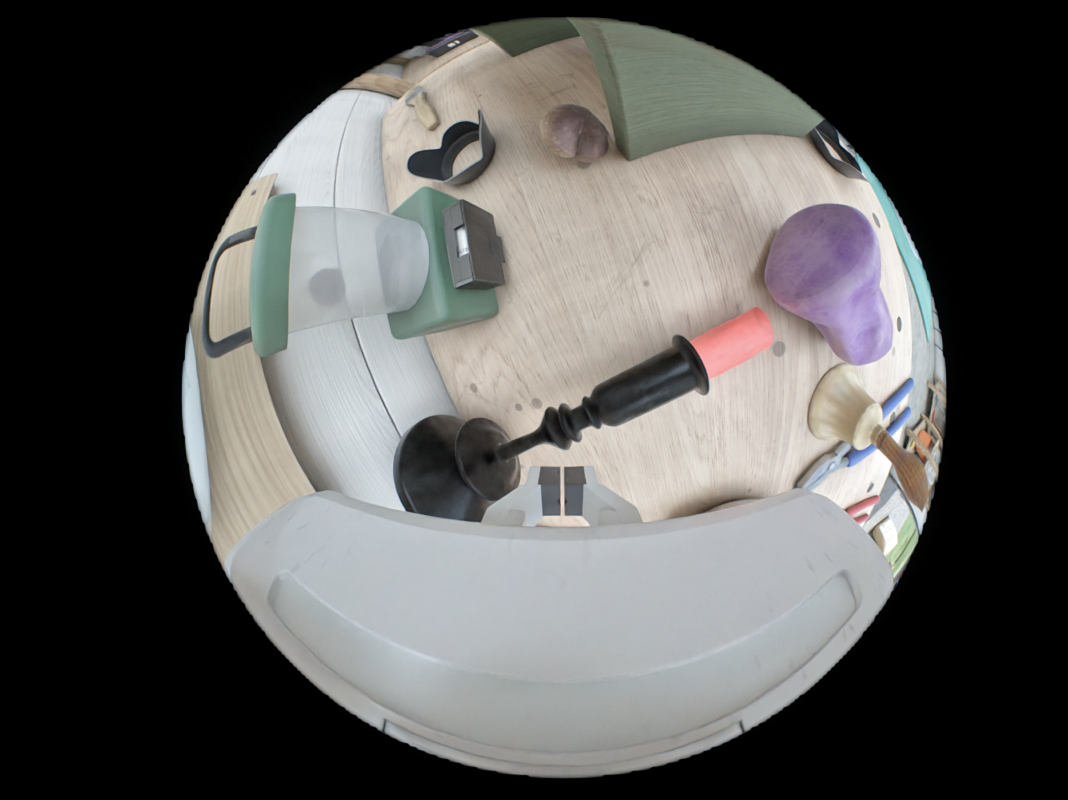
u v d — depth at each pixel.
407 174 0.159
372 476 0.155
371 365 0.175
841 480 0.138
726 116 0.051
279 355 0.090
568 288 0.171
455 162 0.145
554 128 0.088
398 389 0.199
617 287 0.160
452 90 0.091
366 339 0.172
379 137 0.132
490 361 0.221
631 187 0.125
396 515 0.051
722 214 0.113
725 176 0.097
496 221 0.164
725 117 0.052
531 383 0.216
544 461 0.250
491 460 0.173
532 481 0.088
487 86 0.090
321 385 0.126
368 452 0.157
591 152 0.107
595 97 0.089
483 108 0.109
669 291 0.149
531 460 0.255
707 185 0.106
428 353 0.243
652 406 0.140
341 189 0.116
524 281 0.179
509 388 0.226
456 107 0.109
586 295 0.170
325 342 0.132
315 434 0.115
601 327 0.176
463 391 0.248
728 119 0.053
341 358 0.146
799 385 0.136
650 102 0.052
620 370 0.185
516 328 0.199
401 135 0.132
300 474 0.086
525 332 0.197
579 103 0.095
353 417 0.151
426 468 0.160
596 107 0.095
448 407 0.257
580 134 0.096
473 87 0.090
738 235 0.115
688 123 0.068
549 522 0.294
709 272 0.134
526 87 0.090
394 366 0.199
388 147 0.142
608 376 0.190
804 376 0.132
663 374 0.132
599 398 0.146
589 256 0.157
